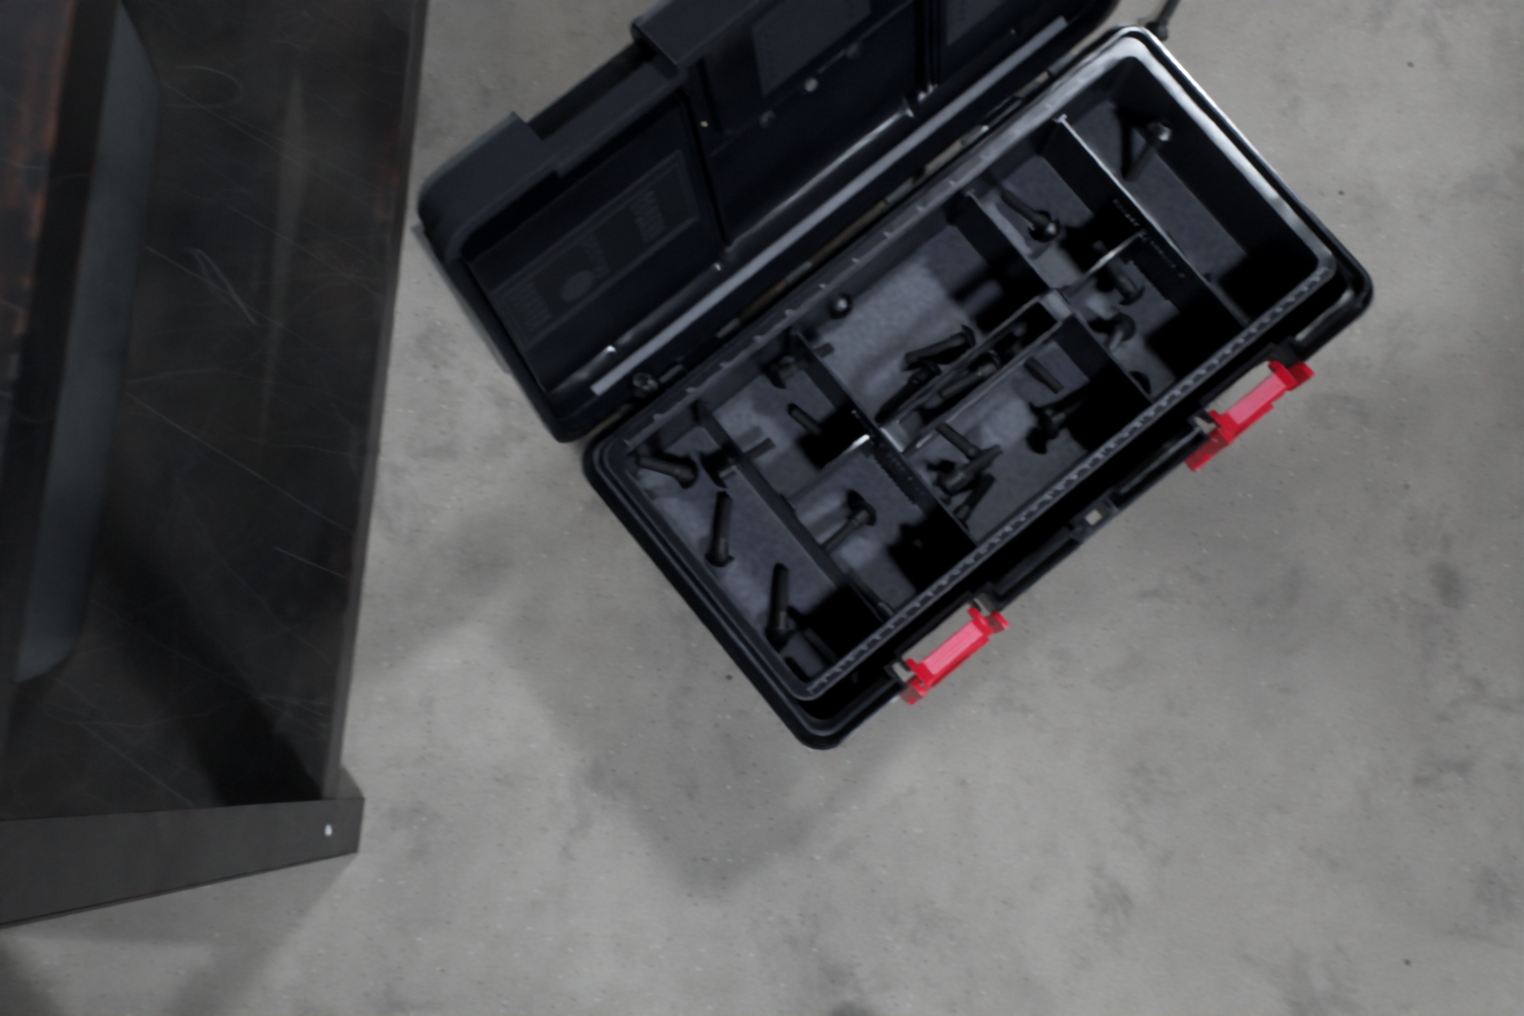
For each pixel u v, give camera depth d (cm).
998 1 85.0
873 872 98.9
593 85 71.2
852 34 77.8
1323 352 105.3
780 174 85.4
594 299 80.2
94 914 97.5
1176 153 94.7
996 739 100.5
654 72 69.4
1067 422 93.3
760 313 90.1
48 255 49.6
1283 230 90.8
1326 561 103.0
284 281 94.2
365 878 98.2
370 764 99.3
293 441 92.5
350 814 95.3
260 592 91.0
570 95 71.2
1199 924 98.9
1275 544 103.1
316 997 96.9
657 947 97.9
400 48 96.8
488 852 98.6
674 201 78.2
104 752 89.3
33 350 49.1
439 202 67.7
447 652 100.6
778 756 100.0
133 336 93.4
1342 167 107.5
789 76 76.7
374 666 100.4
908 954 98.2
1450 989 98.6
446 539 101.9
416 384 103.5
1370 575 102.9
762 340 88.2
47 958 97.0
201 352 93.3
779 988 97.6
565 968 97.5
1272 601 102.5
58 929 97.3
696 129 75.3
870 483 92.4
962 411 91.1
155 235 94.4
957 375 92.3
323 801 88.4
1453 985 98.7
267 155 95.4
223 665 90.3
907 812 99.6
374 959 97.4
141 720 89.6
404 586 101.3
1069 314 89.2
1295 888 99.4
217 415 92.7
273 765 89.4
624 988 97.4
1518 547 103.4
